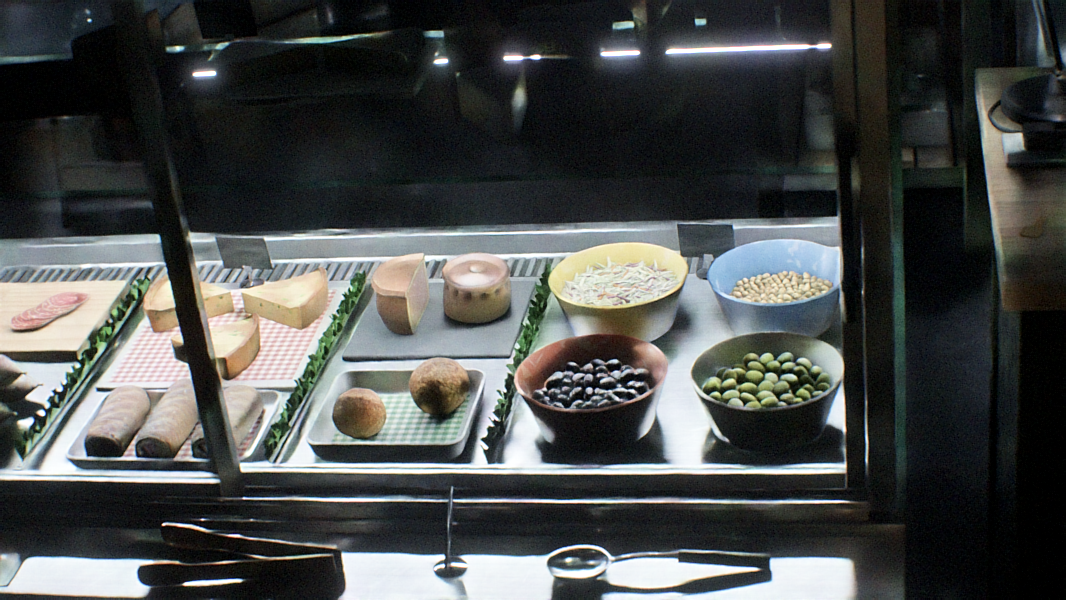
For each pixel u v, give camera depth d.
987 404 3.268
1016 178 2.012
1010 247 1.866
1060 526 2.008
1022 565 1.990
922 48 4.074
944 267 3.755
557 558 1.909
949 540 2.919
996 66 4.717
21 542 2.062
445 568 1.887
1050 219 1.913
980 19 3.540
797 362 2.086
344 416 2.100
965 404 3.277
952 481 3.066
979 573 2.831
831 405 2.012
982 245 3.771
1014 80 2.268
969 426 3.211
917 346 3.482
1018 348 1.877
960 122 3.867
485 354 2.272
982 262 3.755
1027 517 1.959
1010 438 2.164
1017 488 1.944
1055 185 1.985
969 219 3.748
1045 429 1.903
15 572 2.008
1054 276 1.800
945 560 2.873
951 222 3.936
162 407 2.162
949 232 3.894
